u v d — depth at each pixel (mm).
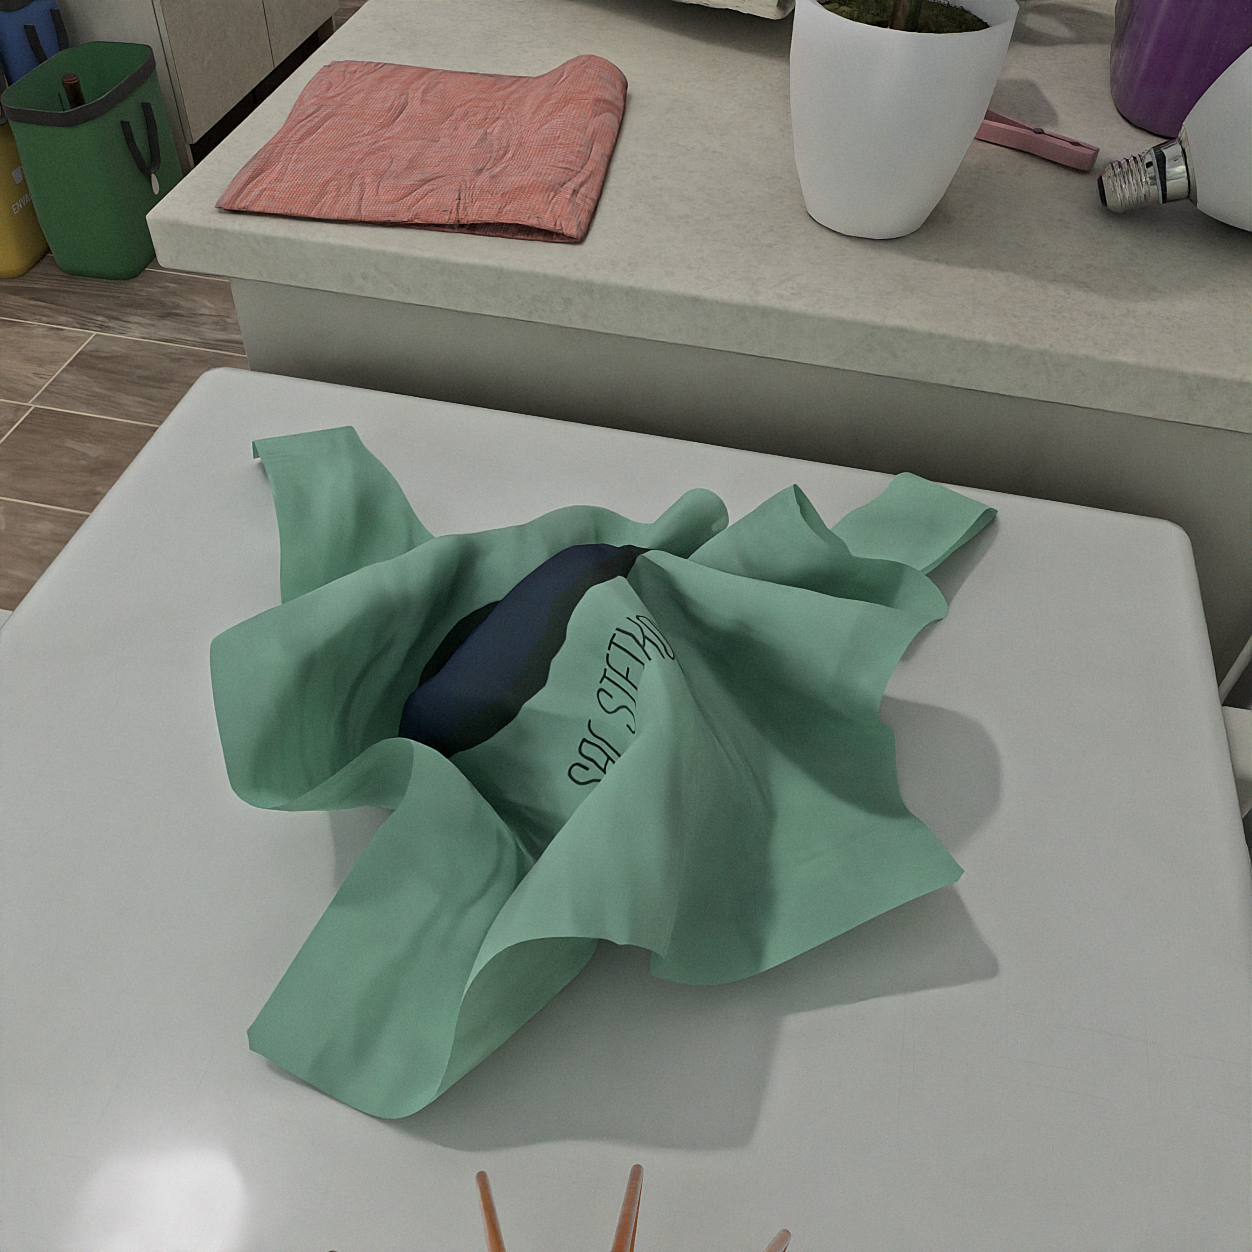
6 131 2023
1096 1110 335
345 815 394
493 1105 330
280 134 598
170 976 352
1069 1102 336
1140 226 578
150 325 2054
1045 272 543
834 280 530
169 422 538
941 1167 323
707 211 569
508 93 642
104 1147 317
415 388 603
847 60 485
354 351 594
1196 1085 341
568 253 537
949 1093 337
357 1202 311
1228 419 506
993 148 632
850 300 518
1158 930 376
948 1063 343
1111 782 416
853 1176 320
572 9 748
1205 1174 323
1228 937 375
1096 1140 329
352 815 394
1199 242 569
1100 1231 312
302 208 550
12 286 2126
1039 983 362
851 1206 315
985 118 646
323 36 2923
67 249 2105
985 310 517
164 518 491
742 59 702
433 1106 329
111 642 443
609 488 516
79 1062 333
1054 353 501
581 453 532
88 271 2137
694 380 563
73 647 440
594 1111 330
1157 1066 345
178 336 2034
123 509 494
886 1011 354
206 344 2020
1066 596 480
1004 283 534
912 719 432
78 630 446
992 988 360
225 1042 339
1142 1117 334
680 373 562
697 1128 328
